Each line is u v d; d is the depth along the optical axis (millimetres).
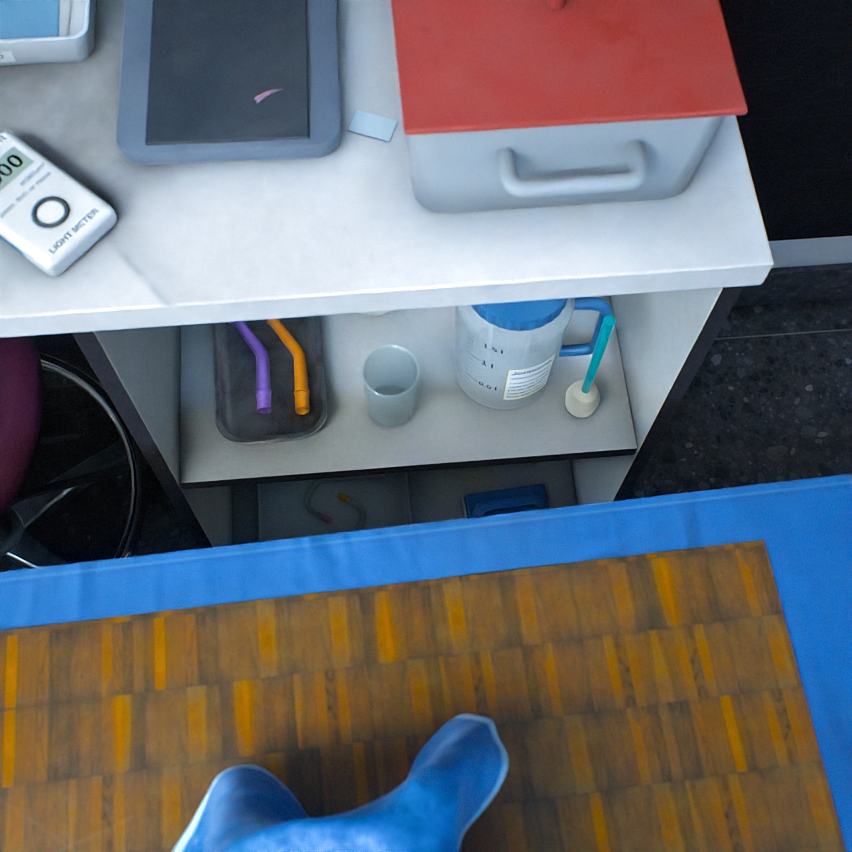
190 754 692
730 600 738
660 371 1054
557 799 684
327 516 1516
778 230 1630
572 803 683
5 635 722
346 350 1207
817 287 1780
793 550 756
